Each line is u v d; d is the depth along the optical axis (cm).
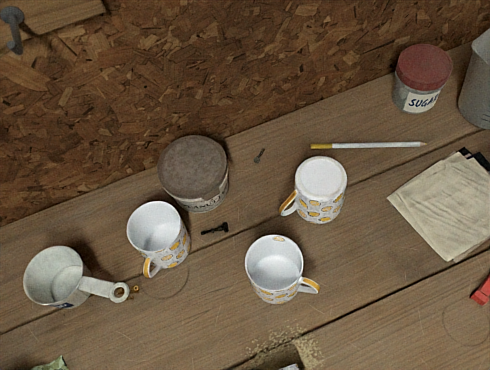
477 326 66.2
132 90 66.4
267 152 82.2
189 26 61.1
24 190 74.8
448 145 80.3
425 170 77.2
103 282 66.7
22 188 74.2
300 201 71.4
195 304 70.5
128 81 64.7
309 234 74.5
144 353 67.7
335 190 68.4
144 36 59.5
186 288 71.8
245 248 74.2
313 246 73.5
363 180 79.3
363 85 87.6
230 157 82.3
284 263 72.1
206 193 70.2
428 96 78.9
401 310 68.0
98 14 52.3
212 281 72.0
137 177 81.7
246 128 85.6
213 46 65.7
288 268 71.7
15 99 59.5
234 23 63.8
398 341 66.0
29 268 68.3
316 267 71.9
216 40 65.0
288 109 86.0
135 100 68.3
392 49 83.7
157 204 70.4
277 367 65.5
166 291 71.8
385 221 74.6
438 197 74.5
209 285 71.7
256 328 68.2
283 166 80.7
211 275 72.5
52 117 64.5
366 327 67.2
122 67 62.2
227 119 81.0
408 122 83.1
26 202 77.5
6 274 75.0
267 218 76.4
